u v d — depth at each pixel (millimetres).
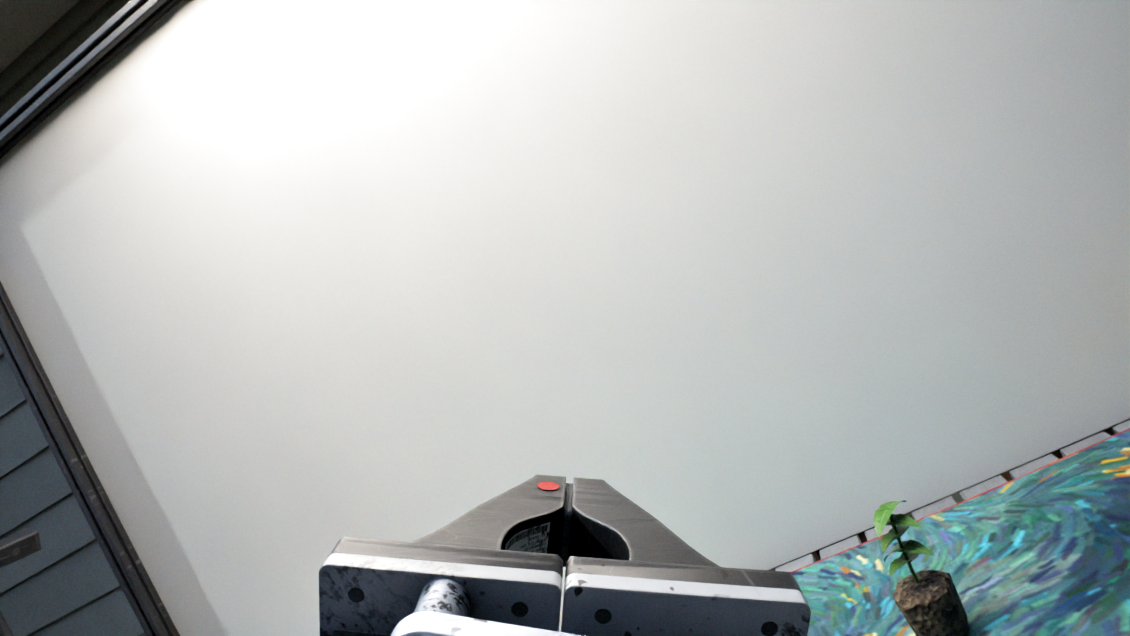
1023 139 763
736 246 851
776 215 836
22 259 1136
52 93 1050
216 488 1081
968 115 774
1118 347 759
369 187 965
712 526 893
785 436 859
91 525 1116
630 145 871
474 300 943
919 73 782
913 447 823
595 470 924
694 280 868
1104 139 743
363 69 950
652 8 848
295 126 984
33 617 2160
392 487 1003
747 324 857
